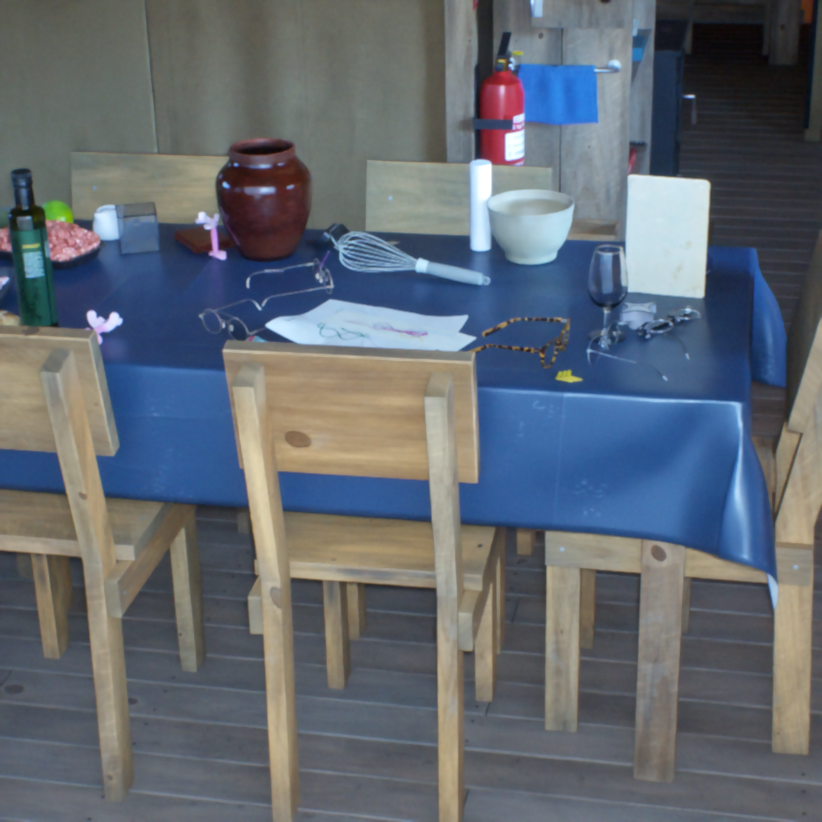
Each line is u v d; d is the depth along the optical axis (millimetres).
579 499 2649
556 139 4200
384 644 3367
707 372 2632
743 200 6005
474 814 2868
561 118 4112
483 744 3051
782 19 7841
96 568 2756
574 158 4211
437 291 2997
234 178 3084
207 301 2978
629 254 2943
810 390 2680
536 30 4098
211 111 4240
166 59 4202
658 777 2933
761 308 3217
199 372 2688
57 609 3317
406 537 2813
